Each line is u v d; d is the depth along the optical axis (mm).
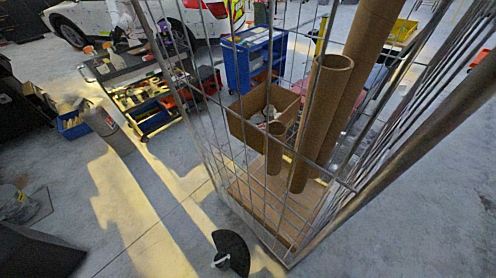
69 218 1575
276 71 2861
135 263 1337
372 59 421
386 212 1545
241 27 3861
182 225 1512
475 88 147
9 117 2029
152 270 1306
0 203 1384
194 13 3071
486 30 4512
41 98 2229
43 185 1804
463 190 1663
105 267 1325
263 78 2721
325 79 383
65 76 3377
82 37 3918
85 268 1323
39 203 1671
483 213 1520
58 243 1234
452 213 1526
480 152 1953
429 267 1279
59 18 3918
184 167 1912
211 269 1301
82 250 1352
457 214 1520
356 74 449
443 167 1836
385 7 344
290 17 5738
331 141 645
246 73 2249
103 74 1556
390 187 1701
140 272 1299
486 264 1283
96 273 1304
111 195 1713
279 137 661
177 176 1838
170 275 1283
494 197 1612
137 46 1986
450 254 1329
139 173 1874
